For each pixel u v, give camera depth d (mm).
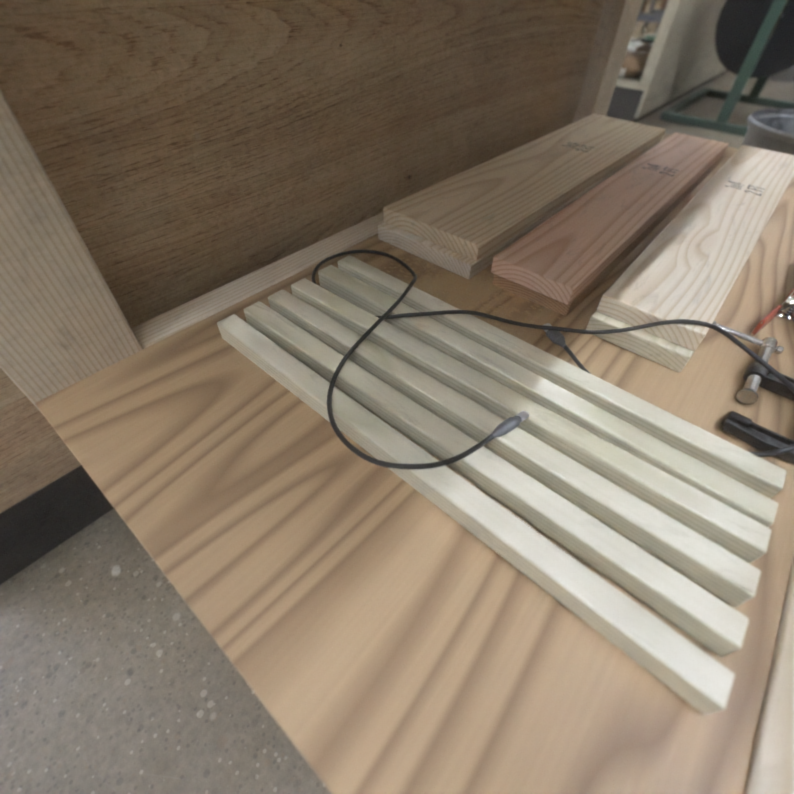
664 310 379
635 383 368
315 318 390
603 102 898
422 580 249
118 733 382
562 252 448
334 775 189
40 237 290
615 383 367
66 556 489
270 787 360
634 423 324
